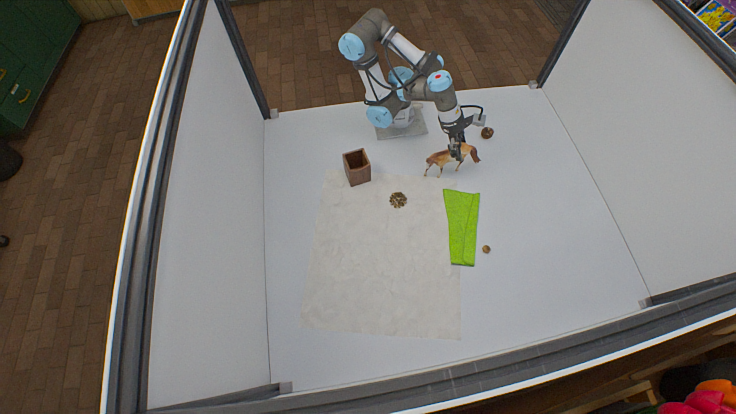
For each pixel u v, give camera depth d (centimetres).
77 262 161.9
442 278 93.6
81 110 217.3
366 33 82.1
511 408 67.9
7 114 185.7
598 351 31.0
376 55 87.3
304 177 109.1
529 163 113.6
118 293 32.9
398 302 90.1
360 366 82.0
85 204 179.4
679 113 74.1
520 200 106.4
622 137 94.9
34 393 129.5
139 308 32.5
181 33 55.2
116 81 231.8
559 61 118.0
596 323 87.4
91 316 148.6
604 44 94.5
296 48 247.8
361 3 280.1
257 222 93.9
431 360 83.0
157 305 40.1
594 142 107.7
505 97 129.1
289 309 88.6
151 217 37.8
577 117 114.2
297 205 104.0
